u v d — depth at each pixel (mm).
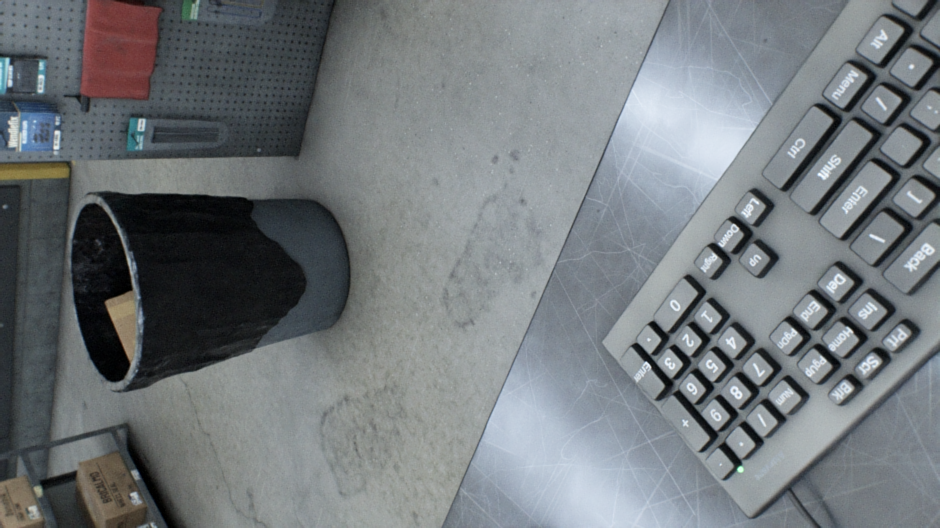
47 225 4468
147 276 1939
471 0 1928
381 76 2224
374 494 2470
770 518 423
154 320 1951
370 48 2248
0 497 3555
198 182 3182
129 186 3751
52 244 4552
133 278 1922
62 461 5155
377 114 2256
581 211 497
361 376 2455
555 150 1780
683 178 441
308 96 2489
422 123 2113
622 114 467
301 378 2733
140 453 4028
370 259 2355
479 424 2068
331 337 2561
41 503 3563
